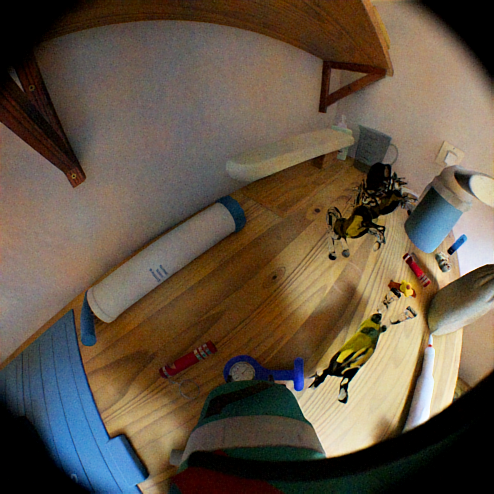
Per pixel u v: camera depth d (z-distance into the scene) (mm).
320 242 263
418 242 231
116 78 101
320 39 146
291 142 293
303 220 299
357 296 195
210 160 286
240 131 289
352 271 223
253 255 253
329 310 188
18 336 99
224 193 361
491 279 58
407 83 214
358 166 445
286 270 233
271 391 85
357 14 55
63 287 174
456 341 102
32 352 100
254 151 255
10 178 61
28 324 119
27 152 68
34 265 120
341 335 164
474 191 88
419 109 237
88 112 104
